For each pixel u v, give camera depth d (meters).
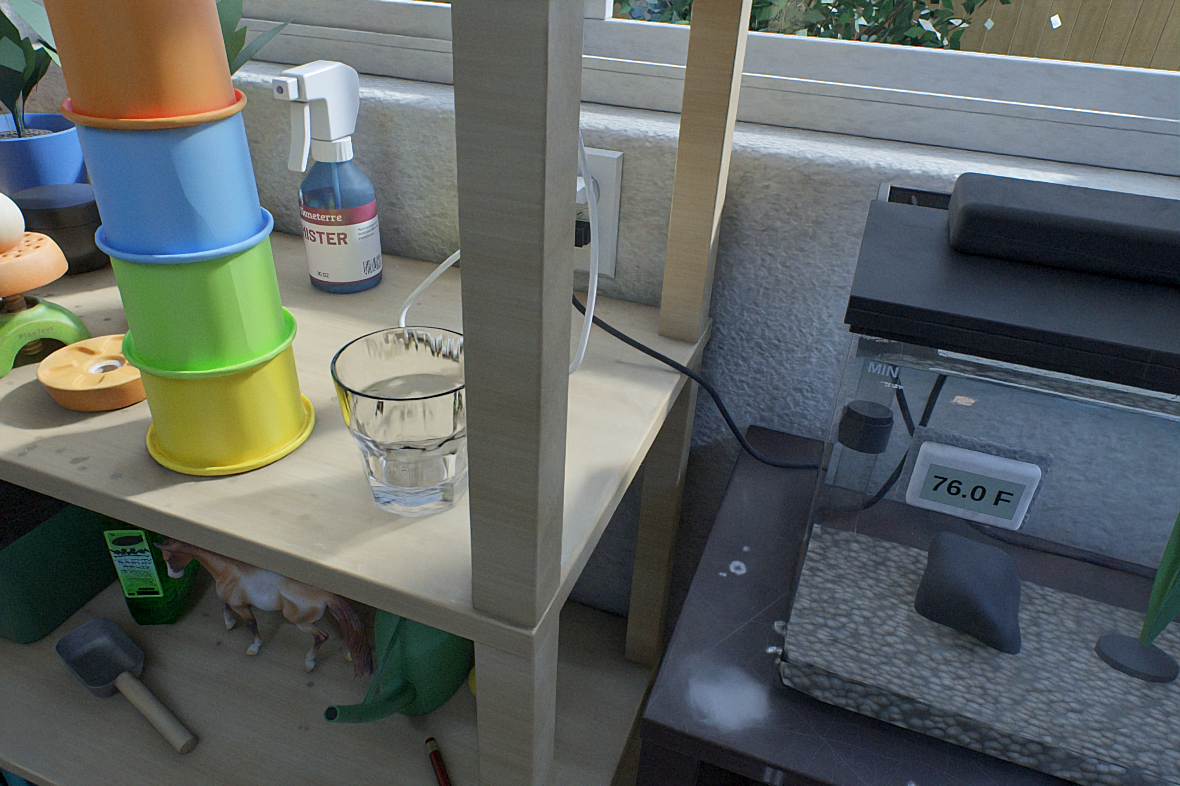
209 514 0.452
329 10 0.814
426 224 0.775
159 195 0.399
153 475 0.480
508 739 0.445
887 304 0.341
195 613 0.904
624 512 0.859
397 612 0.419
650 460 0.739
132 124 0.376
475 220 0.294
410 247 0.795
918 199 0.515
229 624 0.878
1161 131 0.608
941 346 0.344
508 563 0.376
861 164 0.617
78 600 0.894
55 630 0.874
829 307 0.672
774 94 0.692
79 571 0.886
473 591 0.395
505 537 0.369
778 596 0.557
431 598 0.406
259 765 0.750
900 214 0.446
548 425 0.342
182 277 0.421
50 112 0.880
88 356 0.560
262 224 0.456
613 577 0.912
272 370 0.478
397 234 0.793
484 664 0.420
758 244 0.668
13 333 0.561
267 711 0.800
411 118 0.727
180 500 0.461
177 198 0.402
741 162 0.642
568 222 0.310
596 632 0.909
